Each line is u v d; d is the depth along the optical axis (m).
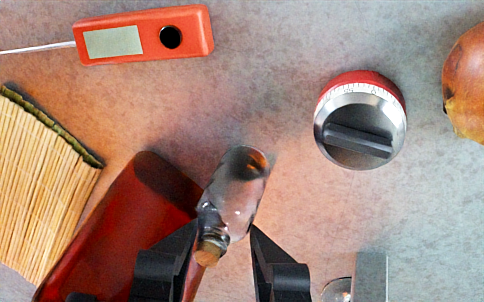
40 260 0.368
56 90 0.285
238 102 0.301
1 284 0.404
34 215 0.340
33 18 0.255
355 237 0.370
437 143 0.326
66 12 0.256
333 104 0.266
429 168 0.337
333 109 0.266
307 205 0.350
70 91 0.287
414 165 0.335
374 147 0.266
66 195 0.324
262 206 0.349
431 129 0.320
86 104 0.294
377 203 0.352
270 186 0.339
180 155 0.321
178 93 0.295
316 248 0.375
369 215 0.358
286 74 0.293
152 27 0.252
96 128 0.305
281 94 0.300
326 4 0.270
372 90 0.269
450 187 0.347
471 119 0.263
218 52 0.282
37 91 0.284
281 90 0.298
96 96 0.291
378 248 0.377
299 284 0.214
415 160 0.333
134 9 0.261
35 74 0.277
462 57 0.259
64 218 0.339
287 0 0.267
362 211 0.355
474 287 0.411
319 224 0.361
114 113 0.299
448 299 0.418
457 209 0.359
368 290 0.341
